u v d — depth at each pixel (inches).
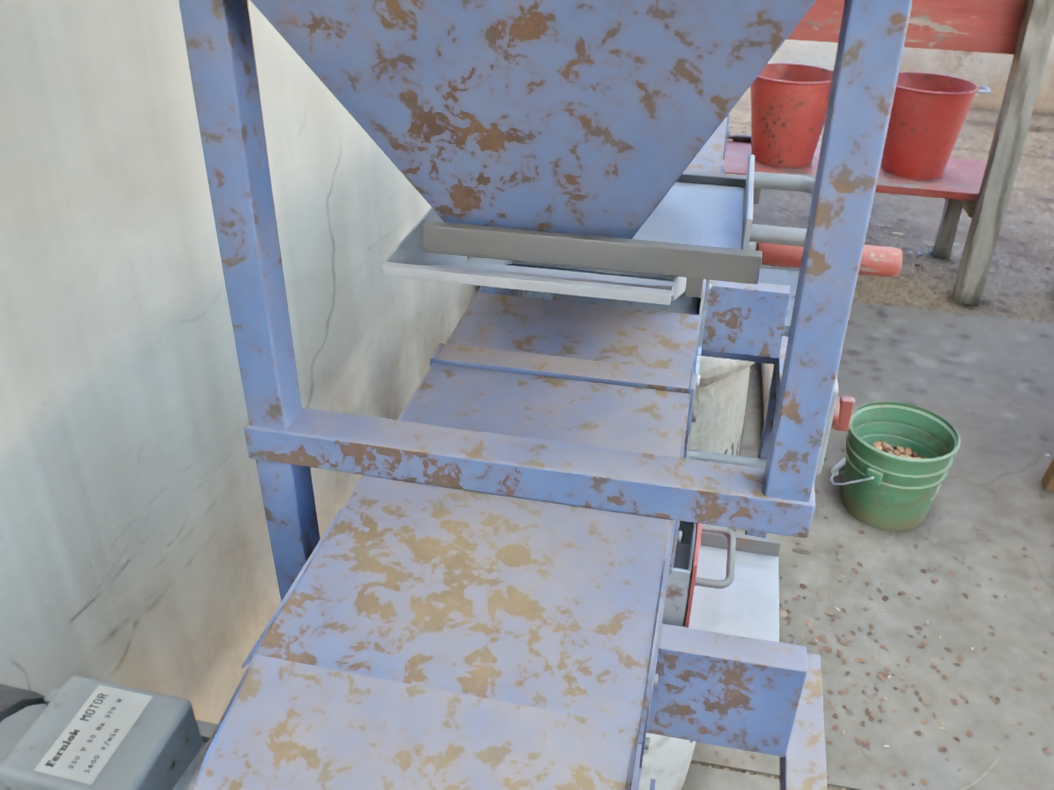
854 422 75.11
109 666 34.48
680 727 27.27
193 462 38.82
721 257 18.62
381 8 15.56
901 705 58.66
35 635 30.13
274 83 41.58
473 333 27.71
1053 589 67.74
